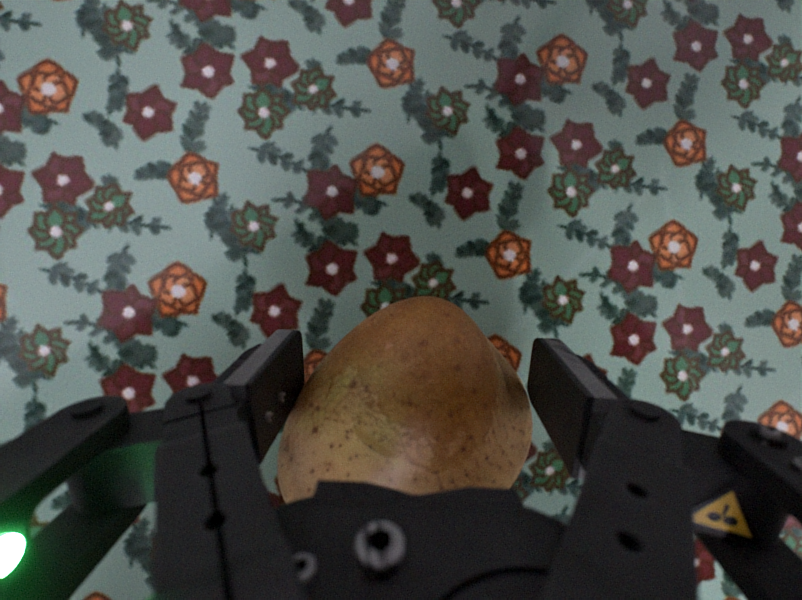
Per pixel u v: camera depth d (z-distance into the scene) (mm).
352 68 153
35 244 144
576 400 85
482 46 157
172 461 51
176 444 54
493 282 156
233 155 149
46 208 144
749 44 165
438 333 96
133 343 146
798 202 165
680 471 50
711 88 163
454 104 156
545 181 158
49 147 145
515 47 158
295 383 114
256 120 150
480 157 156
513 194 157
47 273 144
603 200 159
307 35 152
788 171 165
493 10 157
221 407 71
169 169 148
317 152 152
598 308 159
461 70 156
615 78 160
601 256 159
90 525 68
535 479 156
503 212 156
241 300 149
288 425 109
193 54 149
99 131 146
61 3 146
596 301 159
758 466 60
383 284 153
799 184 165
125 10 147
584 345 158
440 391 91
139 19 148
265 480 149
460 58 156
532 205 157
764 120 165
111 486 69
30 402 143
